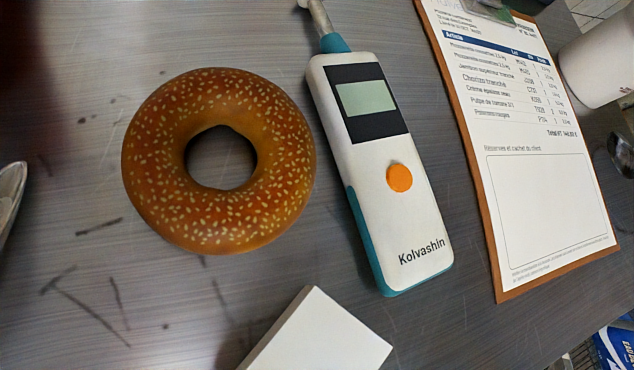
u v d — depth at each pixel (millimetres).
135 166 136
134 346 142
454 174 233
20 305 130
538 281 231
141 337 145
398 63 246
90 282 144
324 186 199
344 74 196
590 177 296
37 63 163
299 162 162
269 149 163
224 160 185
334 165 204
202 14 207
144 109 142
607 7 727
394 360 181
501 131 259
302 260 183
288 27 224
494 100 268
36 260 137
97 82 172
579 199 278
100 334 138
